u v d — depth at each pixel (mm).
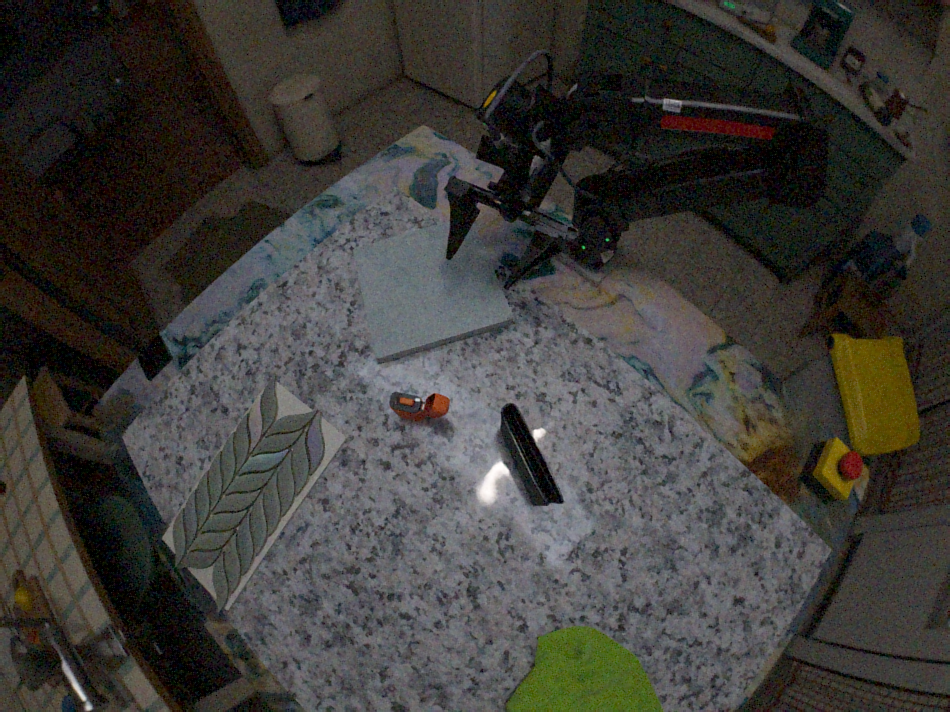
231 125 1578
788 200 365
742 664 388
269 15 1303
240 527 462
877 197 1201
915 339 1343
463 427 528
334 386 552
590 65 1465
